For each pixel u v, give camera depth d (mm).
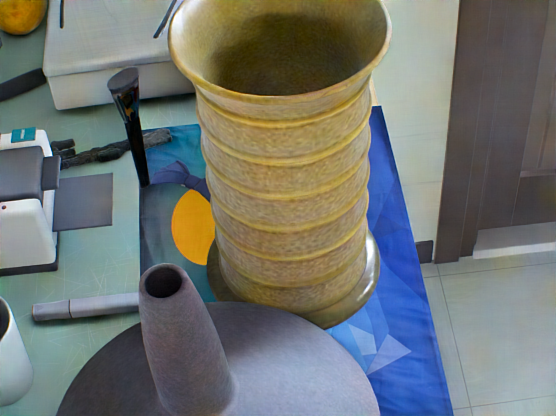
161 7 1156
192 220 1057
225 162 825
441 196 1863
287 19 853
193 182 1072
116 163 1117
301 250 886
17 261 996
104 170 1111
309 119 763
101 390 862
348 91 757
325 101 748
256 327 894
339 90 733
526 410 1794
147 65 1125
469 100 1676
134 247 1039
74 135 1149
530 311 1933
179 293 689
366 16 803
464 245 1996
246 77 893
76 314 976
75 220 1008
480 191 1875
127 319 981
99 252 1036
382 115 1146
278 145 784
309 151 793
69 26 1143
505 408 1799
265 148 788
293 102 727
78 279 1015
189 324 706
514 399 1810
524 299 1952
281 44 875
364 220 937
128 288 1005
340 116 782
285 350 870
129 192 1088
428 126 1733
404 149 1771
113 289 1005
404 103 1685
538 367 1851
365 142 849
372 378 926
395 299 982
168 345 714
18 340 889
